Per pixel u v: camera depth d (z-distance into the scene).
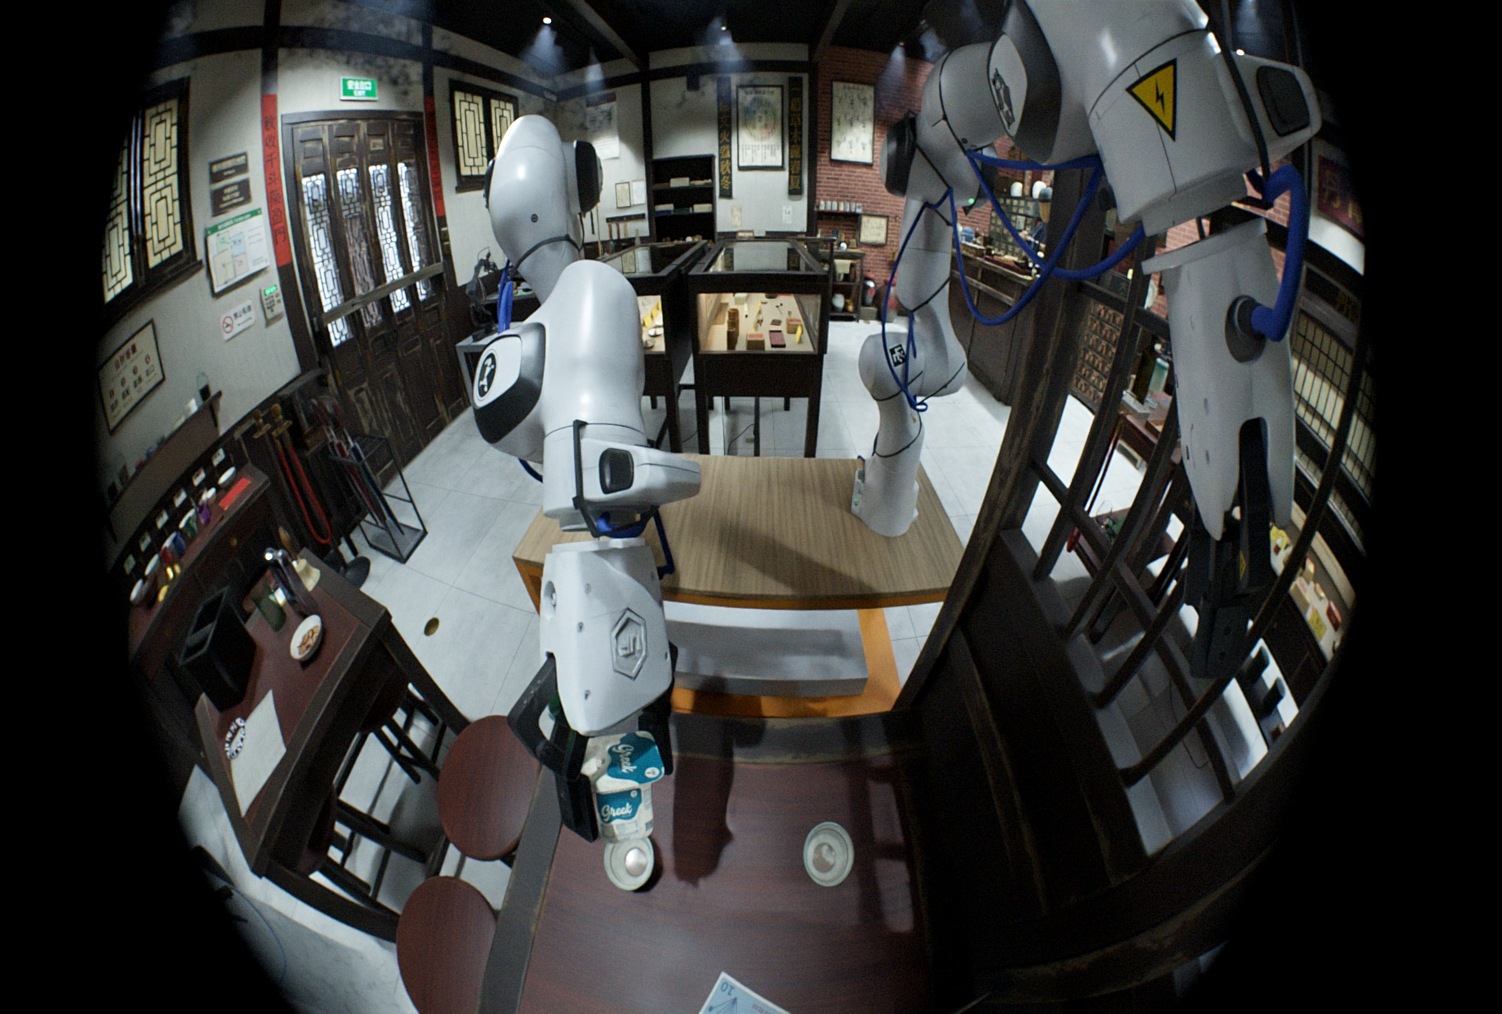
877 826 0.313
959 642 0.470
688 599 0.688
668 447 2.355
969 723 0.416
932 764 0.359
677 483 0.213
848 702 0.932
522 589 1.406
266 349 0.850
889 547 0.730
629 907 0.245
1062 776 0.207
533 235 0.348
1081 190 0.234
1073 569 1.279
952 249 3.501
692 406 2.806
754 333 1.455
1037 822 0.217
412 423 2.158
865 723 0.426
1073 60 0.091
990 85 0.176
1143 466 1.762
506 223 0.332
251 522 0.555
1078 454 2.024
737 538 0.778
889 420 0.681
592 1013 0.136
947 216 0.521
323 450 1.303
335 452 1.168
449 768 0.477
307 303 1.137
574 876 0.261
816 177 4.248
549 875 0.255
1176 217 0.063
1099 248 0.251
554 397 0.237
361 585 1.184
